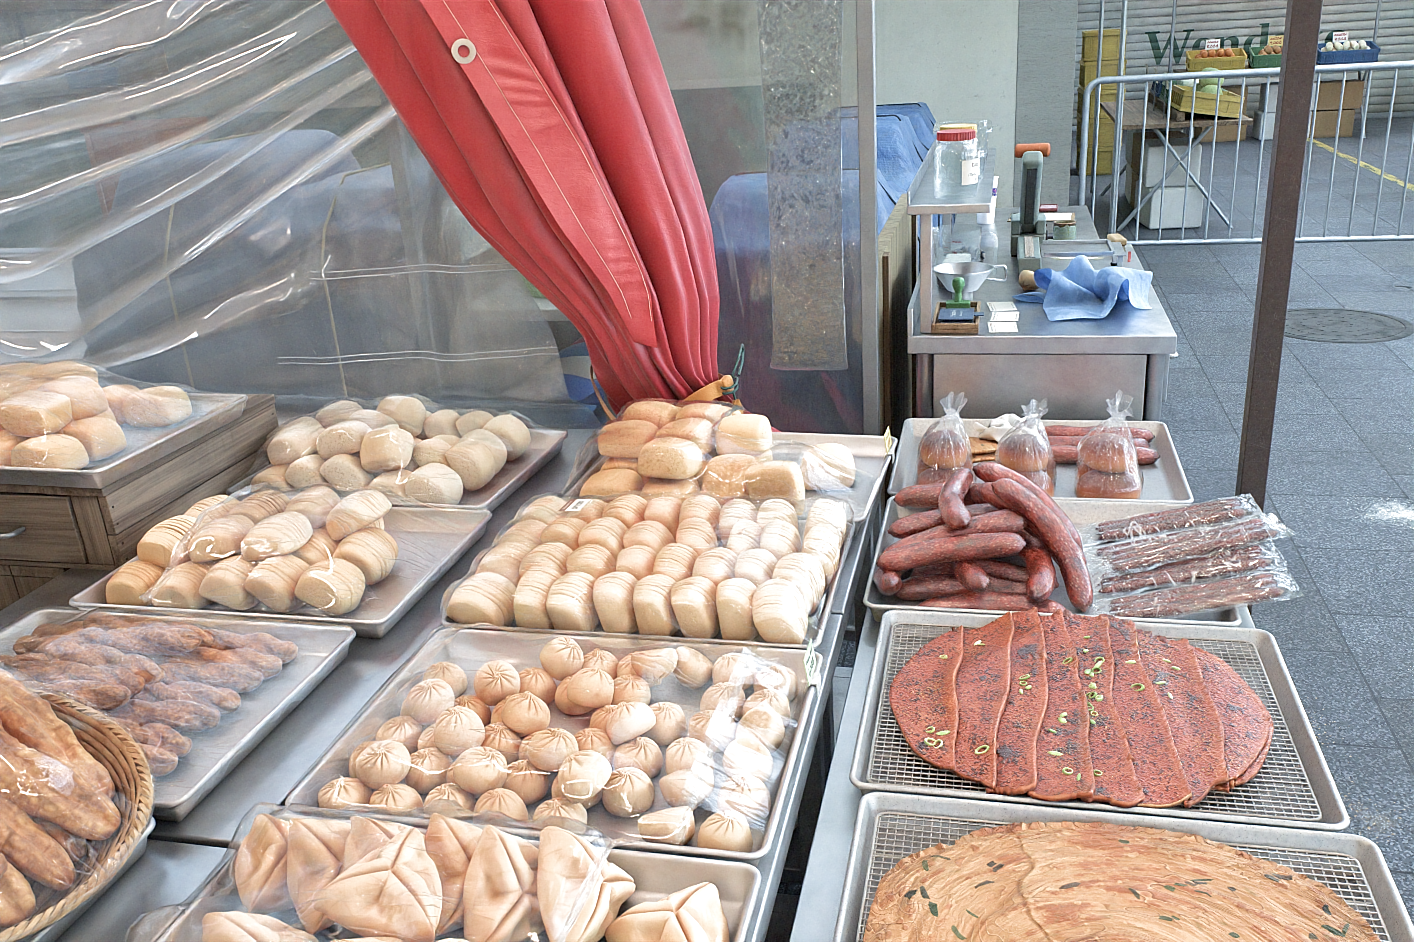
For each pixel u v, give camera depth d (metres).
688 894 1.099
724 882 1.153
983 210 2.398
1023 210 3.113
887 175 4.642
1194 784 1.297
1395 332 5.276
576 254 2.353
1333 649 2.828
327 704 1.554
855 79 6.515
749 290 3.751
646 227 2.332
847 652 2.961
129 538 2.005
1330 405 4.442
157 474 2.067
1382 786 2.340
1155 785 1.298
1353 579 3.150
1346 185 9.094
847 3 6.380
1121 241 3.194
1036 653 1.568
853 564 1.846
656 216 2.319
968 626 1.682
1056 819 1.273
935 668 1.567
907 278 3.321
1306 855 1.198
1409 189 8.747
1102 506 2.034
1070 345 2.458
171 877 1.246
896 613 1.716
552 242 2.373
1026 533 1.879
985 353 2.506
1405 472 3.802
